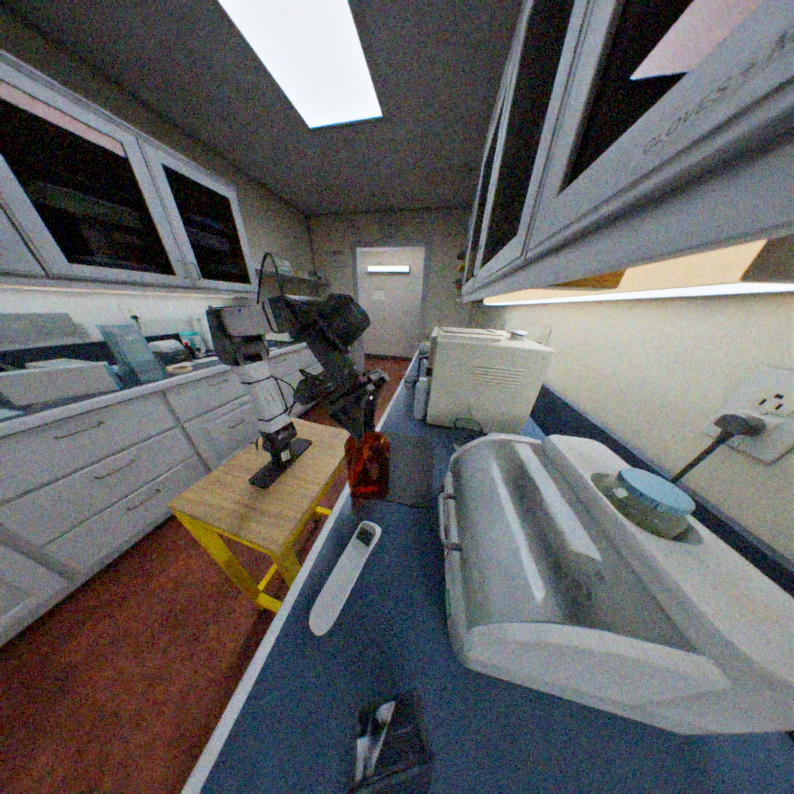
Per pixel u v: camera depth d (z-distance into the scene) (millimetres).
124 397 810
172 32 794
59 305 927
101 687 593
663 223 130
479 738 179
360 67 899
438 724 185
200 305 1502
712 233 105
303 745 173
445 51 827
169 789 471
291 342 1939
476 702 196
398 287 3810
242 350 409
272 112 1132
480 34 769
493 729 183
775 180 85
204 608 765
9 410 639
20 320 841
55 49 833
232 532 394
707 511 258
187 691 596
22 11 741
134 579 832
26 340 859
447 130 1207
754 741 180
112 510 823
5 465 592
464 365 548
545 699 199
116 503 836
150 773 486
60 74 852
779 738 181
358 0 692
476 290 840
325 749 171
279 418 498
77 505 733
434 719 187
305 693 197
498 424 602
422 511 388
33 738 516
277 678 204
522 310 988
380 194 1958
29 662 625
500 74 900
